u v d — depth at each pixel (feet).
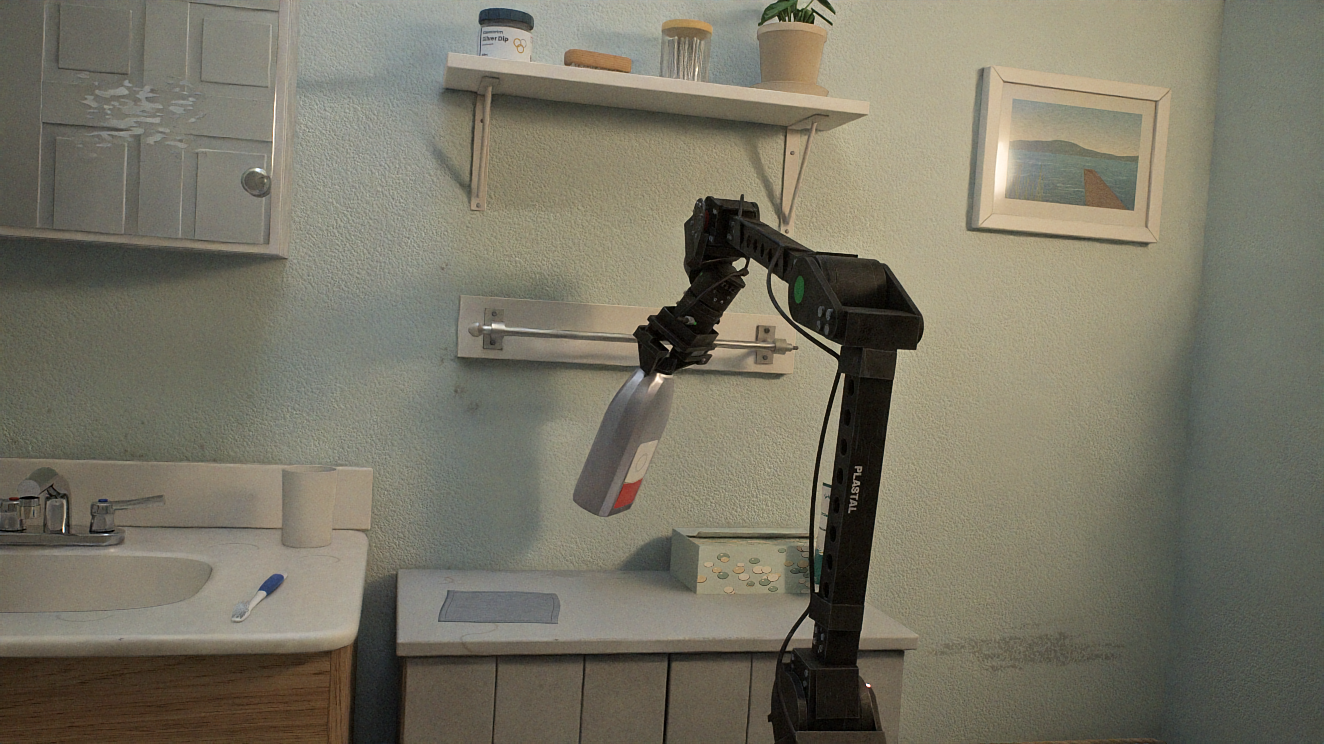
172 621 3.500
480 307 5.171
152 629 3.405
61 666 3.384
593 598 4.870
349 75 5.031
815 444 5.699
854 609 3.215
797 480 5.688
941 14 5.712
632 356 5.362
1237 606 5.811
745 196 5.522
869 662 4.599
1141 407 6.156
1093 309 6.042
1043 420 6.012
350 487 5.056
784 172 5.550
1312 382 5.407
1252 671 5.689
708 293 4.634
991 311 5.893
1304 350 5.464
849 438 3.128
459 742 4.206
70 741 3.404
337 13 5.002
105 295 4.846
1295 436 5.492
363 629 5.208
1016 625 6.054
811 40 5.128
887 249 5.725
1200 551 6.094
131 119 4.423
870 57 5.634
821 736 3.167
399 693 4.766
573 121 5.291
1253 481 5.745
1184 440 6.238
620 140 5.351
